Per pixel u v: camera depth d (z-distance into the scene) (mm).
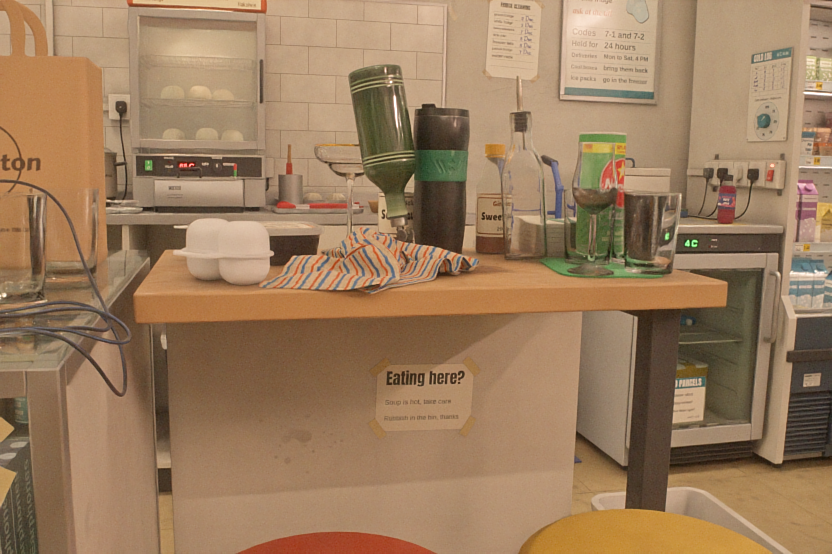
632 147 3093
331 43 2748
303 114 2761
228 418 1169
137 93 2246
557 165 2830
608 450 2686
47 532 529
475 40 2877
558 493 1325
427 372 1234
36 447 519
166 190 2241
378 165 1013
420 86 2847
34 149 884
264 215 2276
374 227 2362
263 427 1184
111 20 2563
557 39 2953
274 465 1197
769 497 2427
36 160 886
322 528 1231
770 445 2644
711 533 867
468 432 1266
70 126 890
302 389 1190
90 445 636
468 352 1247
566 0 2924
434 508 1273
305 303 798
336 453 1218
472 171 2948
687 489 1374
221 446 1173
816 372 2608
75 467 572
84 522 599
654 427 979
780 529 2204
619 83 3031
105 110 2598
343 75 2775
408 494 1258
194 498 1174
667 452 989
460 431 1263
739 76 2776
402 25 2799
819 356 2584
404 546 830
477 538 1300
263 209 2514
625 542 845
